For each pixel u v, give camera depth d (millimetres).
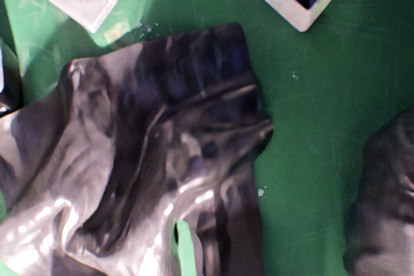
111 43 616
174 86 593
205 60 600
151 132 572
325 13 622
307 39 614
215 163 488
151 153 555
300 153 579
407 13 621
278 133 585
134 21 623
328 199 566
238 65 604
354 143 581
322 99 595
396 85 598
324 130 585
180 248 555
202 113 539
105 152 545
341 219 560
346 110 591
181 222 562
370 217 458
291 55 609
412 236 410
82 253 504
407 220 416
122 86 598
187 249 555
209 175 487
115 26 622
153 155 546
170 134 535
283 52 610
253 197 565
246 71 602
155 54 597
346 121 587
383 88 597
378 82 599
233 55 605
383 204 450
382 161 483
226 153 490
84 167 525
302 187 569
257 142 499
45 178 517
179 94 594
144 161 564
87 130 543
